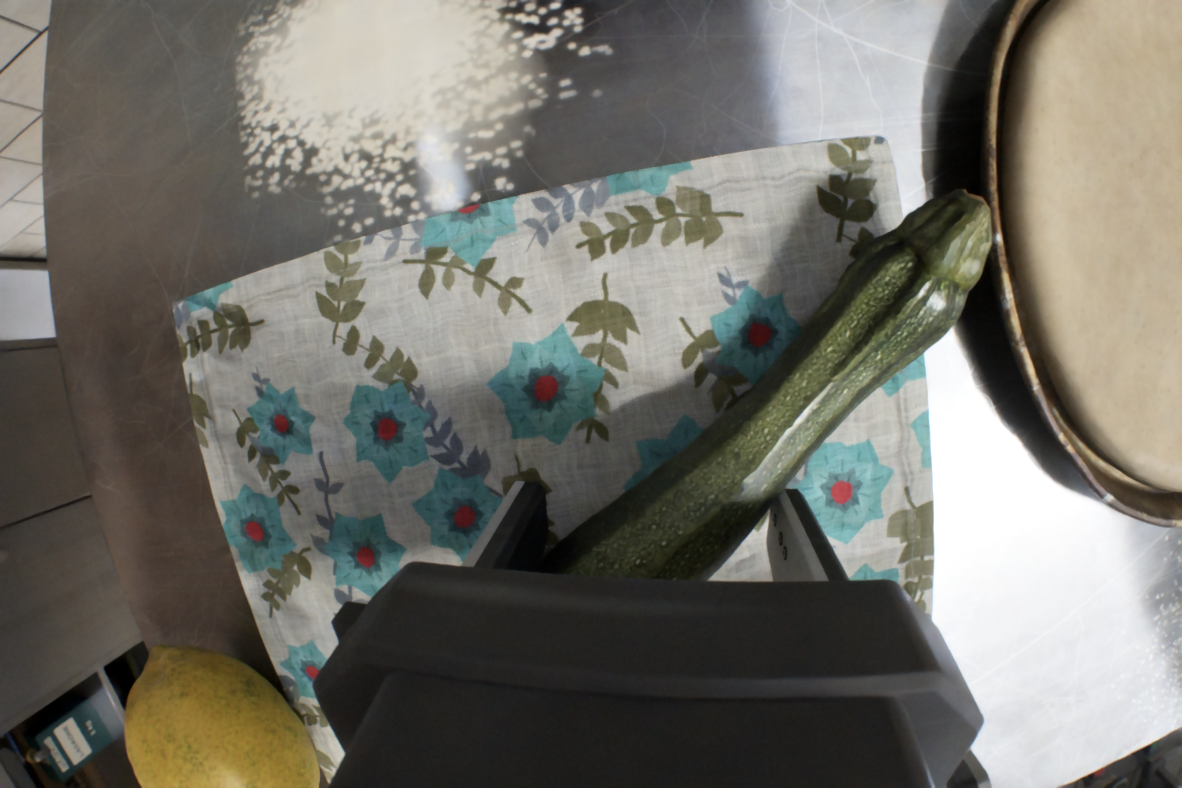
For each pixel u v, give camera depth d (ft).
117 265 0.593
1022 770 0.559
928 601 0.536
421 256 0.544
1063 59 0.401
